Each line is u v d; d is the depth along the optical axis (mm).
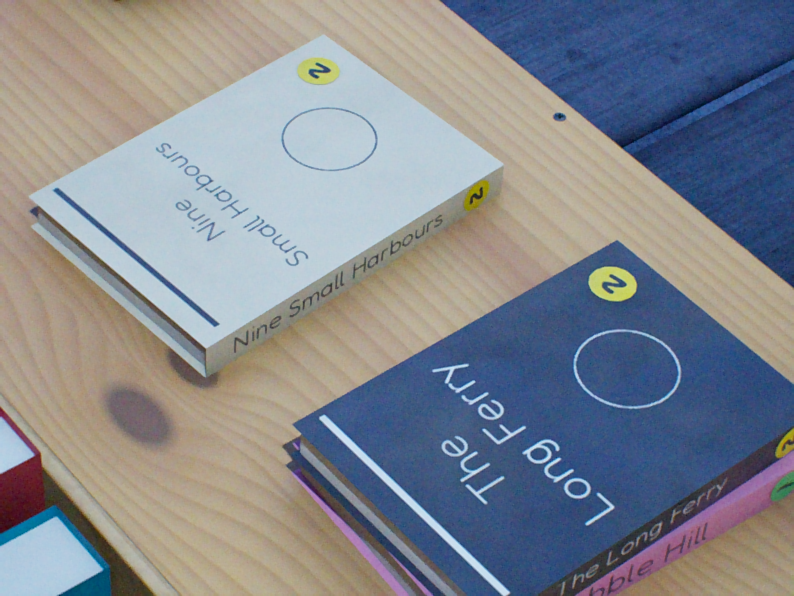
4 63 1192
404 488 955
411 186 1114
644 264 1057
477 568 928
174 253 1072
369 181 1115
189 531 984
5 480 717
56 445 1013
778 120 2330
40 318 1066
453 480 960
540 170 1157
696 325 1031
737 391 1004
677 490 963
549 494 958
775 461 1003
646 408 994
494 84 1202
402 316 1080
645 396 999
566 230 1127
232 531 985
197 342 1042
